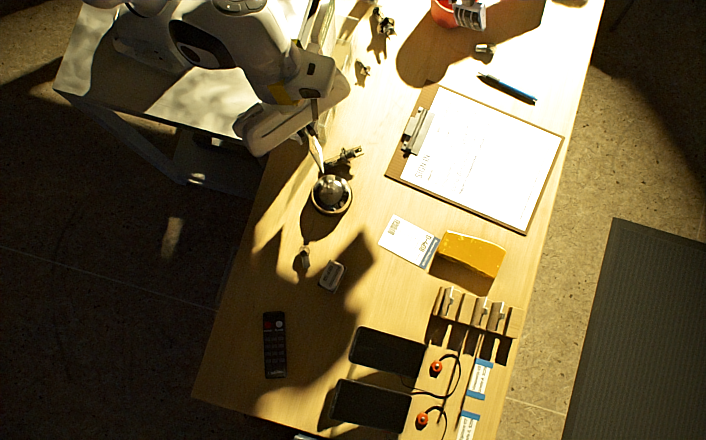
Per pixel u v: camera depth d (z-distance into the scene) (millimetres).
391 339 1091
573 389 2067
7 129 2148
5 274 2073
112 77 1220
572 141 2198
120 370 2037
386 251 1164
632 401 2057
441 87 1213
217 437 2013
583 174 2181
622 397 2058
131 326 2059
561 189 2170
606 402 2055
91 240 2098
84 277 2079
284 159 1186
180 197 2129
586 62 1232
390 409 1087
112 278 2081
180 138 2019
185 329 2062
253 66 791
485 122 1203
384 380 1128
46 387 2022
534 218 1182
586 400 2055
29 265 2080
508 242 1173
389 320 1145
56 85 1214
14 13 2212
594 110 2217
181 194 2130
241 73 1228
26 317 2054
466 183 1184
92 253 2092
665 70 2248
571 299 2113
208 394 1116
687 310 2108
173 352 2050
